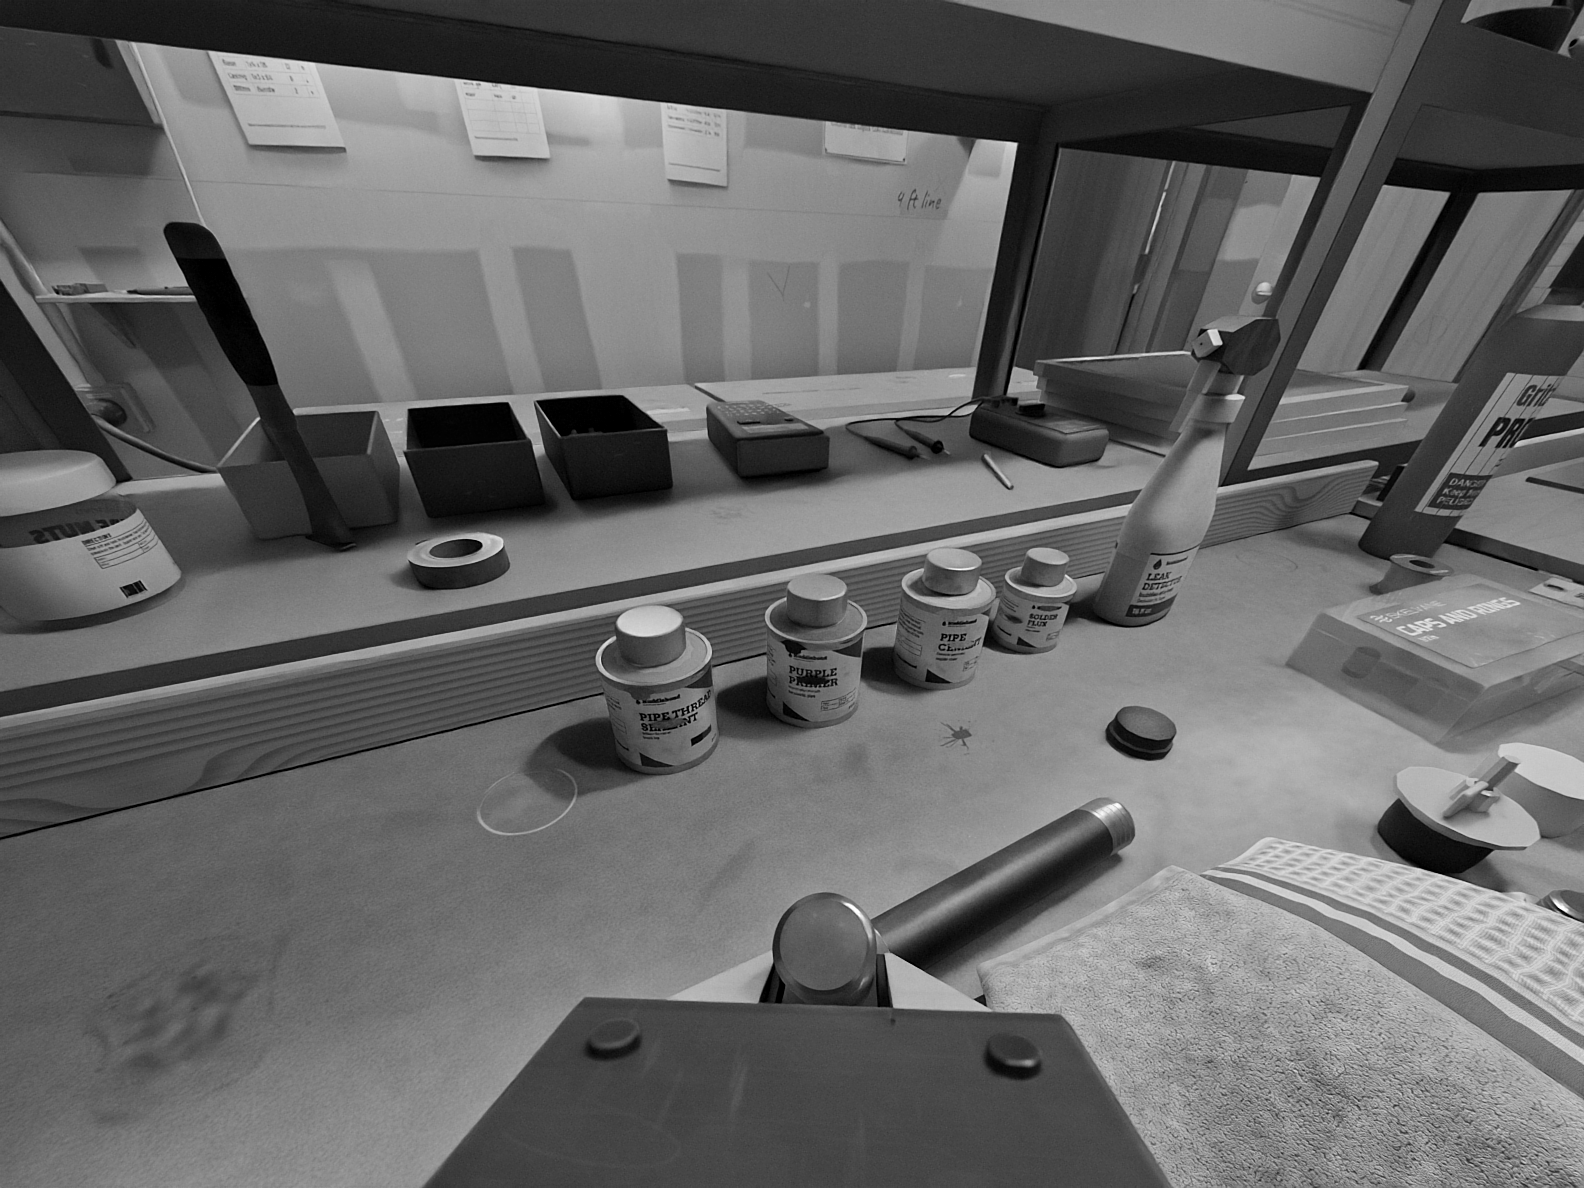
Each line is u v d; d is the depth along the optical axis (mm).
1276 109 612
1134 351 3289
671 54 624
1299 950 221
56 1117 245
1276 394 703
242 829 363
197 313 1674
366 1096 253
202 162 1532
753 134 1990
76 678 361
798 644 407
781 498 645
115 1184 228
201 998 283
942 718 465
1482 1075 175
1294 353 676
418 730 427
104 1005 280
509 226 1854
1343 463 864
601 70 618
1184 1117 211
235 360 428
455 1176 53
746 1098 62
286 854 350
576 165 1843
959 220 2437
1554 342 581
